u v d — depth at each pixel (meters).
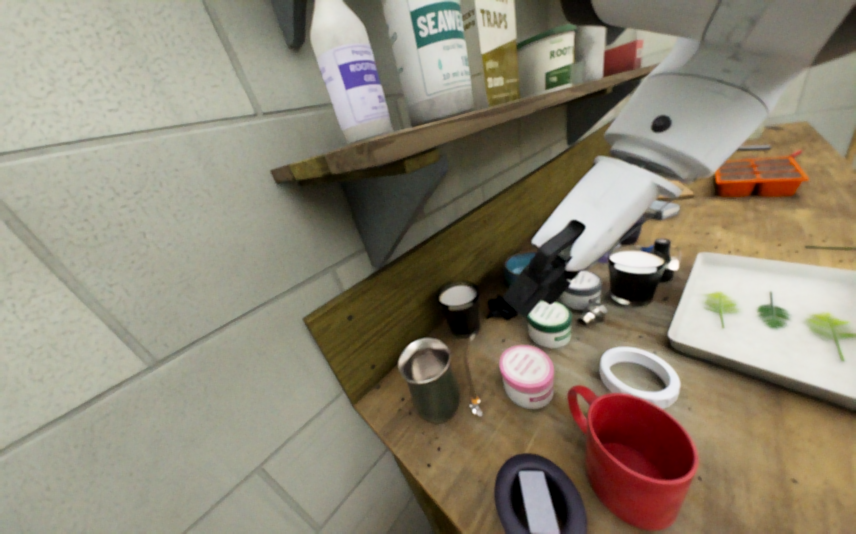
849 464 0.255
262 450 0.384
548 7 0.761
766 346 0.373
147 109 0.255
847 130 1.191
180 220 0.284
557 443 0.335
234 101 0.299
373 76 0.256
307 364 0.411
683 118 0.187
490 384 0.430
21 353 0.226
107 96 0.237
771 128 1.223
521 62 0.513
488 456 0.341
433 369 0.439
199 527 0.343
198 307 0.306
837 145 1.229
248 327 0.345
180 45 0.263
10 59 0.201
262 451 0.384
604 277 0.593
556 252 0.221
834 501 0.237
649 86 0.206
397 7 0.276
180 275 0.291
